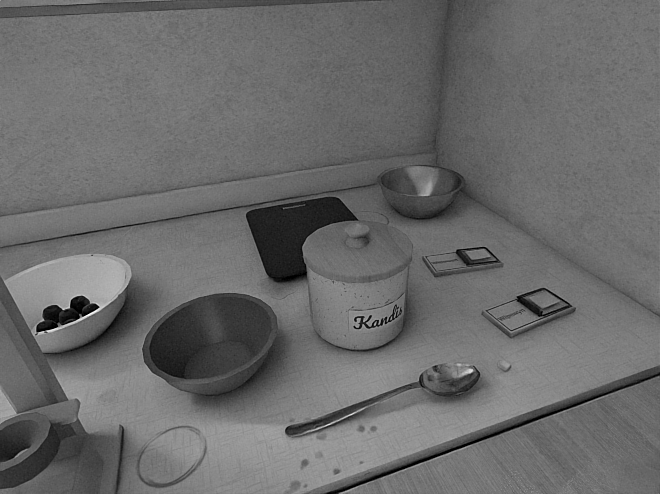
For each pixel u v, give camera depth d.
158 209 0.725
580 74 0.512
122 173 0.690
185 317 0.442
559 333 0.456
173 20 0.612
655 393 0.337
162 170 0.708
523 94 0.605
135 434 0.368
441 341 0.453
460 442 0.353
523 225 0.659
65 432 0.327
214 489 0.324
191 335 0.446
